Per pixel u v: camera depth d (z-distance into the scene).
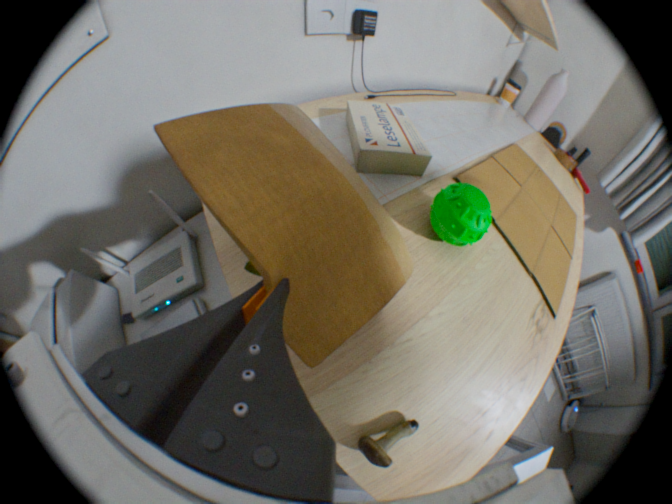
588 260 0.584
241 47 0.198
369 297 0.141
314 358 0.120
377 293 0.145
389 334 0.174
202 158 0.085
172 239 0.360
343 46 0.281
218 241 0.207
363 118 0.257
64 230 0.158
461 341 0.170
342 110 0.345
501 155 0.325
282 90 0.322
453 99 0.469
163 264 0.336
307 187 0.122
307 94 0.360
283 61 0.263
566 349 0.805
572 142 0.454
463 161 0.298
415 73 0.422
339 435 0.130
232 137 0.105
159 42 0.103
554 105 0.380
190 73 0.186
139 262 0.329
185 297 0.343
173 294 0.310
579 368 0.604
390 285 0.151
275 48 0.230
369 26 0.226
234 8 0.124
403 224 0.228
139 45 0.083
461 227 0.171
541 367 0.146
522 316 0.180
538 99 0.437
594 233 0.506
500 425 0.120
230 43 0.180
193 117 0.096
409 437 0.128
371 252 0.142
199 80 0.207
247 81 0.264
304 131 0.154
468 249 0.218
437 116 0.374
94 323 0.197
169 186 0.335
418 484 0.098
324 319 0.125
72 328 0.130
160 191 0.325
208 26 0.131
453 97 0.481
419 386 0.152
